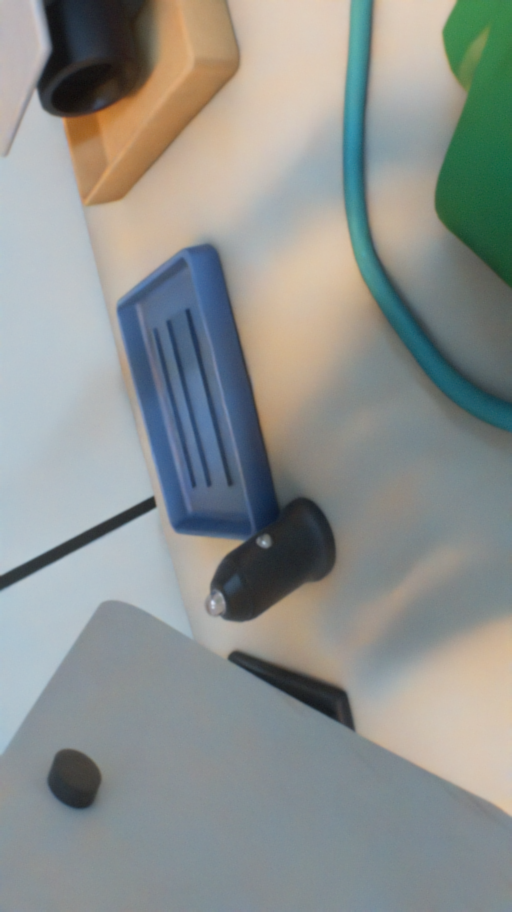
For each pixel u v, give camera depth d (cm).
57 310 27.3
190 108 17.8
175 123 18.5
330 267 16.0
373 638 18.9
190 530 24.3
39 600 26.2
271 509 20.7
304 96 14.9
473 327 13.0
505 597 14.2
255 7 15.3
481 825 7.7
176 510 25.8
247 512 22.5
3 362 25.5
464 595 15.3
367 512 17.5
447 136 12.1
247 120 16.9
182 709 6.3
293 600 22.0
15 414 25.8
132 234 24.3
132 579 29.3
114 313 27.7
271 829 5.2
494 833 7.6
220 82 16.8
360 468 17.3
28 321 26.3
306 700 22.2
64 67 16.5
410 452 15.6
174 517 25.7
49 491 26.7
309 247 16.4
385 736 19.8
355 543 18.3
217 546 25.7
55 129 27.3
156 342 24.2
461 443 14.1
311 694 21.8
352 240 14.5
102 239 26.6
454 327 13.4
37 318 26.6
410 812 7.0
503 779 15.8
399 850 6.0
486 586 14.6
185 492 26.0
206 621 28.8
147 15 18.8
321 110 14.6
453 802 8.0
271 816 5.3
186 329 22.4
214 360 19.4
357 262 14.5
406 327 13.9
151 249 23.3
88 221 27.4
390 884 5.3
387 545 17.2
